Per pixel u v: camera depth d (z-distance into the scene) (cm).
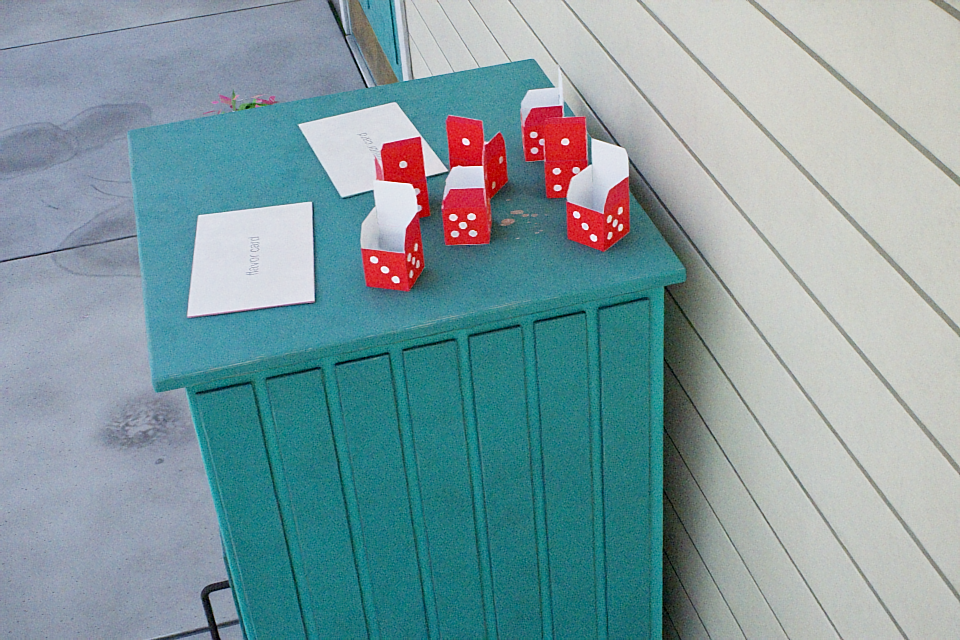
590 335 154.2
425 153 175.7
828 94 119.2
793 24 123.1
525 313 147.9
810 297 132.2
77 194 382.7
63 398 305.4
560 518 168.1
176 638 245.4
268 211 166.4
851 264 121.7
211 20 479.9
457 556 167.2
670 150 163.5
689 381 174.8
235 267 156.5
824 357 131.7
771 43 128.7
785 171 131.7
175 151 181.9
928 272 108.4
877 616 132.0
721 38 140.5
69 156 402.1
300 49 453.7
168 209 169.2
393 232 152.7
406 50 341.9
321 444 152.2
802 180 128.2
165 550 263.2
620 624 181.9
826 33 117.1
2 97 439.6
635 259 152.4
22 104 434.1
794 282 135.1
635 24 166.5
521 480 163.0
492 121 182.4
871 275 118.3
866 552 131.5
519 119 182.3
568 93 203.5
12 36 481.0
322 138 181.3
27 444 292.9
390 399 151.2
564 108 184.0
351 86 427.4
